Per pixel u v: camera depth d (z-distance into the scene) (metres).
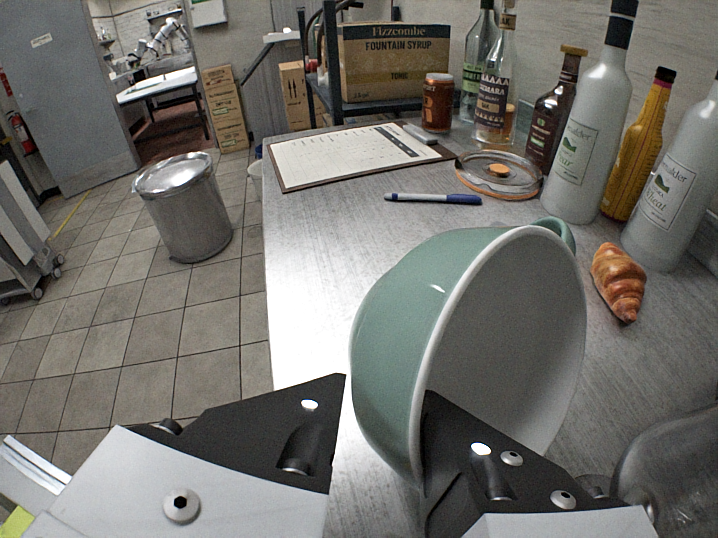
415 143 0.597
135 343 1.311
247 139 2.906
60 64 1.900
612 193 0.387
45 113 2.049
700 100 0.280
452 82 0.579
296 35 1.878
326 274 0.347
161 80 3.441
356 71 0.731
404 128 0.645
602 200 0.412
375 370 0.100
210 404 1.104
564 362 0.148
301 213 0.437
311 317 0.304
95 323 1.398
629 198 0.370
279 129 2.442
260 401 0.077
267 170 0.548
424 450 0.093
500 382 0.169
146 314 1.444
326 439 0.067
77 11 1.727
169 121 4.265
